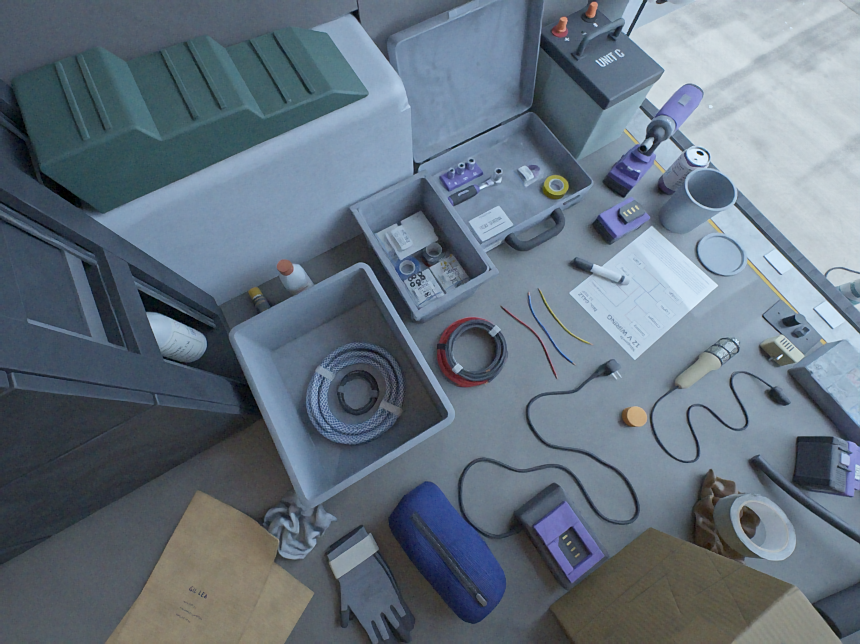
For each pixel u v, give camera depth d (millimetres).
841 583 719
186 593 719
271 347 845
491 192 987
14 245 411
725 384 835
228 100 539
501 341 832
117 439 490
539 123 988
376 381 837
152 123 519
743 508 740
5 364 302
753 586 490
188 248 698
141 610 712
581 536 696
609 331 874
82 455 476
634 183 941
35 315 388
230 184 624
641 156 919
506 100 980
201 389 582
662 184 968
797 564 730
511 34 853
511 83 949
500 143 1034
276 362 856
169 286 669
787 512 757
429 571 650
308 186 722
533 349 863
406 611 698
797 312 883
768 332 870
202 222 663
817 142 1784
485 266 782
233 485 783
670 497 767
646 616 550
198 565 733
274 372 817
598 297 900
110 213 573
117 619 714
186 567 733
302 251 894
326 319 872
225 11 589
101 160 498
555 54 880
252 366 707
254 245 787
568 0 922
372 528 756
